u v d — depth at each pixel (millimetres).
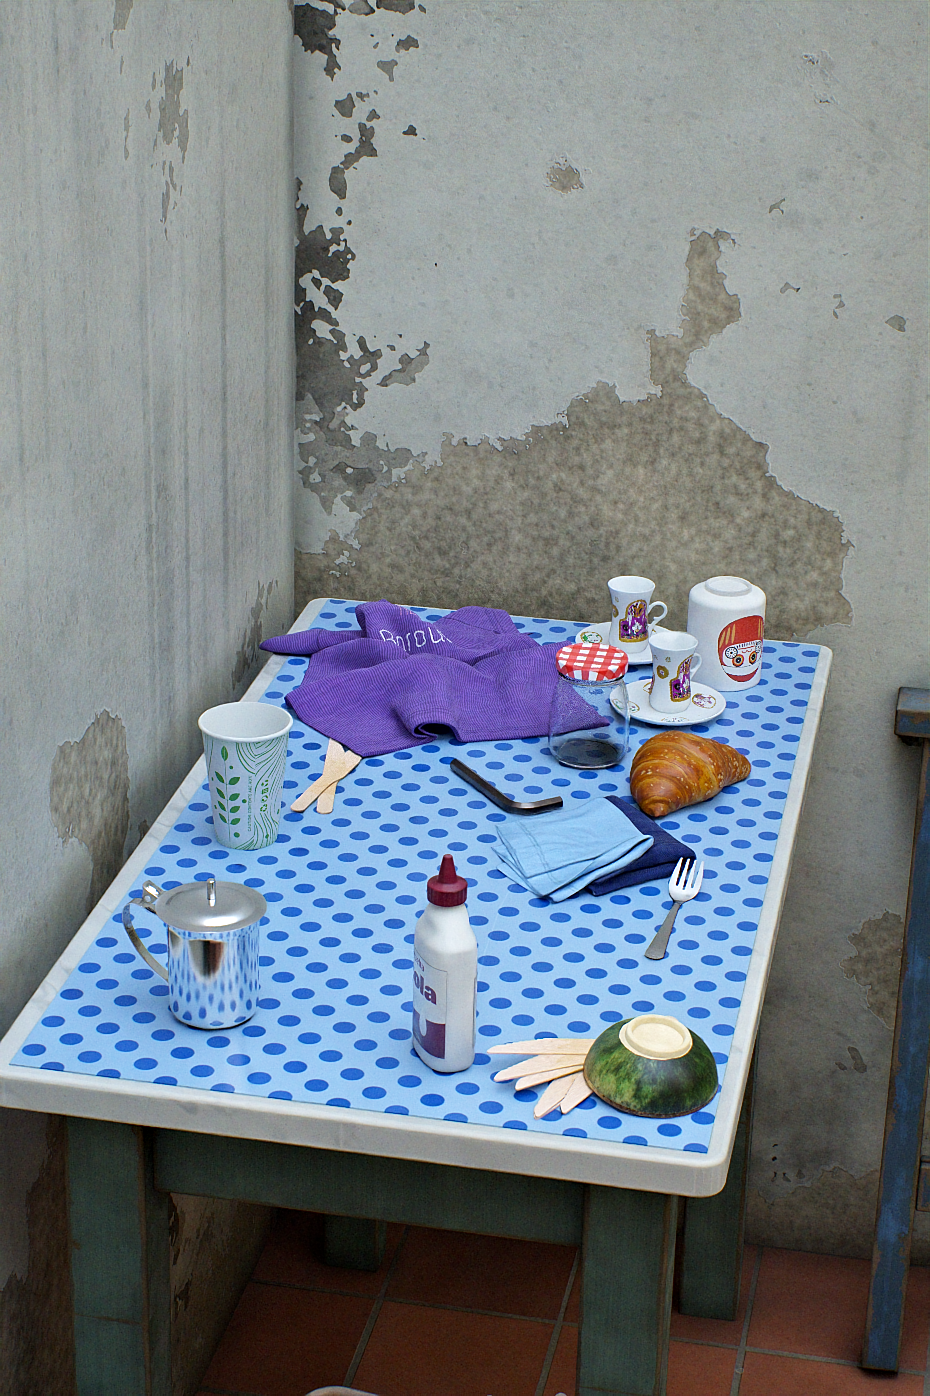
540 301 2814
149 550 2449
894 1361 2959
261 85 2660
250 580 2805
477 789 2508
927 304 2737
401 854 2385
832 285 2748
